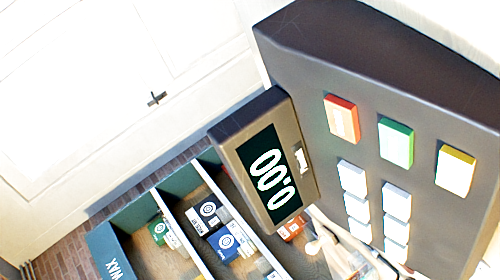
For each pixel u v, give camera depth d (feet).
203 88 9.672
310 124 1.299
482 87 0.840
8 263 9.043
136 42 8.059
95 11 7.193
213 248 8.174
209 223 8.578
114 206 9.922
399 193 1.195
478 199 0.963
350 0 1.145
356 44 1.023
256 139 1.272
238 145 1.246
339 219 1.735
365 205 1.414
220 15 8.798
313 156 1.455
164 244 8.825
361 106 1.041
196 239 8.706
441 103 0.845
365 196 1.404
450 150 0.898
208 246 8.531
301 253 7.920
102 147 9.003
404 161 1.037
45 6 6.540
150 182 10.101
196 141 10.497
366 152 1.189
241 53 9.692
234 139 1.222
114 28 7.612
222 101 10.221
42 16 6.582
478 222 1.031
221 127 1.245
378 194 1.327
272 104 1.248
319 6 1.162
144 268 8.573
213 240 8.303
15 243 8.948
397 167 1.131
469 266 1.280
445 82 0.876
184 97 9.458
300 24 1.130
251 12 1.896
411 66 0.931
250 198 1.430
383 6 1.065
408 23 1.021
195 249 8.327
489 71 0.863
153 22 8.026
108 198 9.918
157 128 9.585
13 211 8.465
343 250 3.372
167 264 8.502
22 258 9.314
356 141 1.143
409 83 0.901
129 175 9.896
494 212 1.008
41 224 9.139
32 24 6.539
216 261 8.273
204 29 8.787
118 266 7.771
